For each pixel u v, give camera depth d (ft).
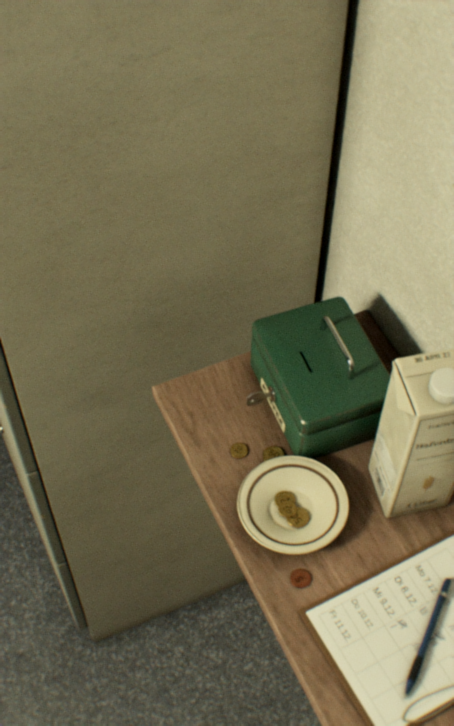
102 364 4.021
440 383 2.859
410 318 3.620
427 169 3.124
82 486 4.685
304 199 3.783
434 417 2.869
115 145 3.154
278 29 3.072
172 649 6.239
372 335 3.870
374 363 3.458
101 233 3.438
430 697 2.973
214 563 6.085
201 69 3.065
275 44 3.116
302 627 3.129
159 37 2.897
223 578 6.339
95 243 3.463
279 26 3.064
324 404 3.348
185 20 2.889
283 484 3.424
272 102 3.312
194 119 3.218
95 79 2.914
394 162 3.315
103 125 3.067
